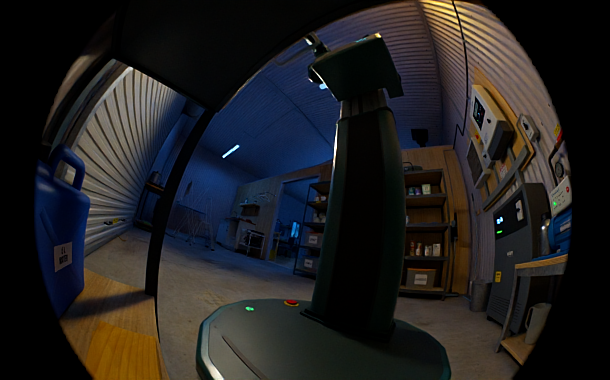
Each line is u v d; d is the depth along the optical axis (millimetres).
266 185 4738
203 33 150
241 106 3596
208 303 662
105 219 507
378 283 288
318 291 370
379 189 358
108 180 463
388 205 332
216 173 5339
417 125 2569
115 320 80
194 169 4628
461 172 1595
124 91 249
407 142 3267
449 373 60
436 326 556
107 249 465
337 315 314
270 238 3870
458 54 480
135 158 881
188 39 151
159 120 1098
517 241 241
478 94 437
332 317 319
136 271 533
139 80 317
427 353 136
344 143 479
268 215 4179
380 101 440
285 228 8141
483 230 952
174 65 211
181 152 353
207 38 166
